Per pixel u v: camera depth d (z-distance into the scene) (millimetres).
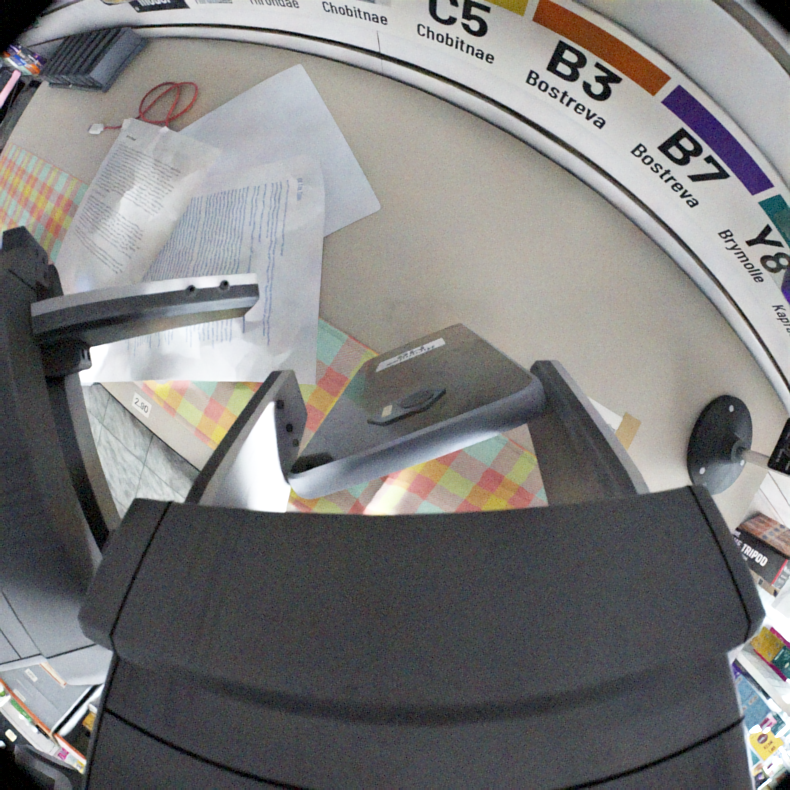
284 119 254
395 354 206
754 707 778
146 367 268
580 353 279
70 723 870
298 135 257
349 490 303
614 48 105
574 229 263
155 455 1236
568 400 76
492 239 268
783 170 91
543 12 106
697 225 200
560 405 76
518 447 293
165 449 1229
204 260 270
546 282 272
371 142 257
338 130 255
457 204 264
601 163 221
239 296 80
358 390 153
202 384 295
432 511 304
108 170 253
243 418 78
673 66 91
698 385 278
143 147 252
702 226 191
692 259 242
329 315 283
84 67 185
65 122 244
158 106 248
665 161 164
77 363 57
